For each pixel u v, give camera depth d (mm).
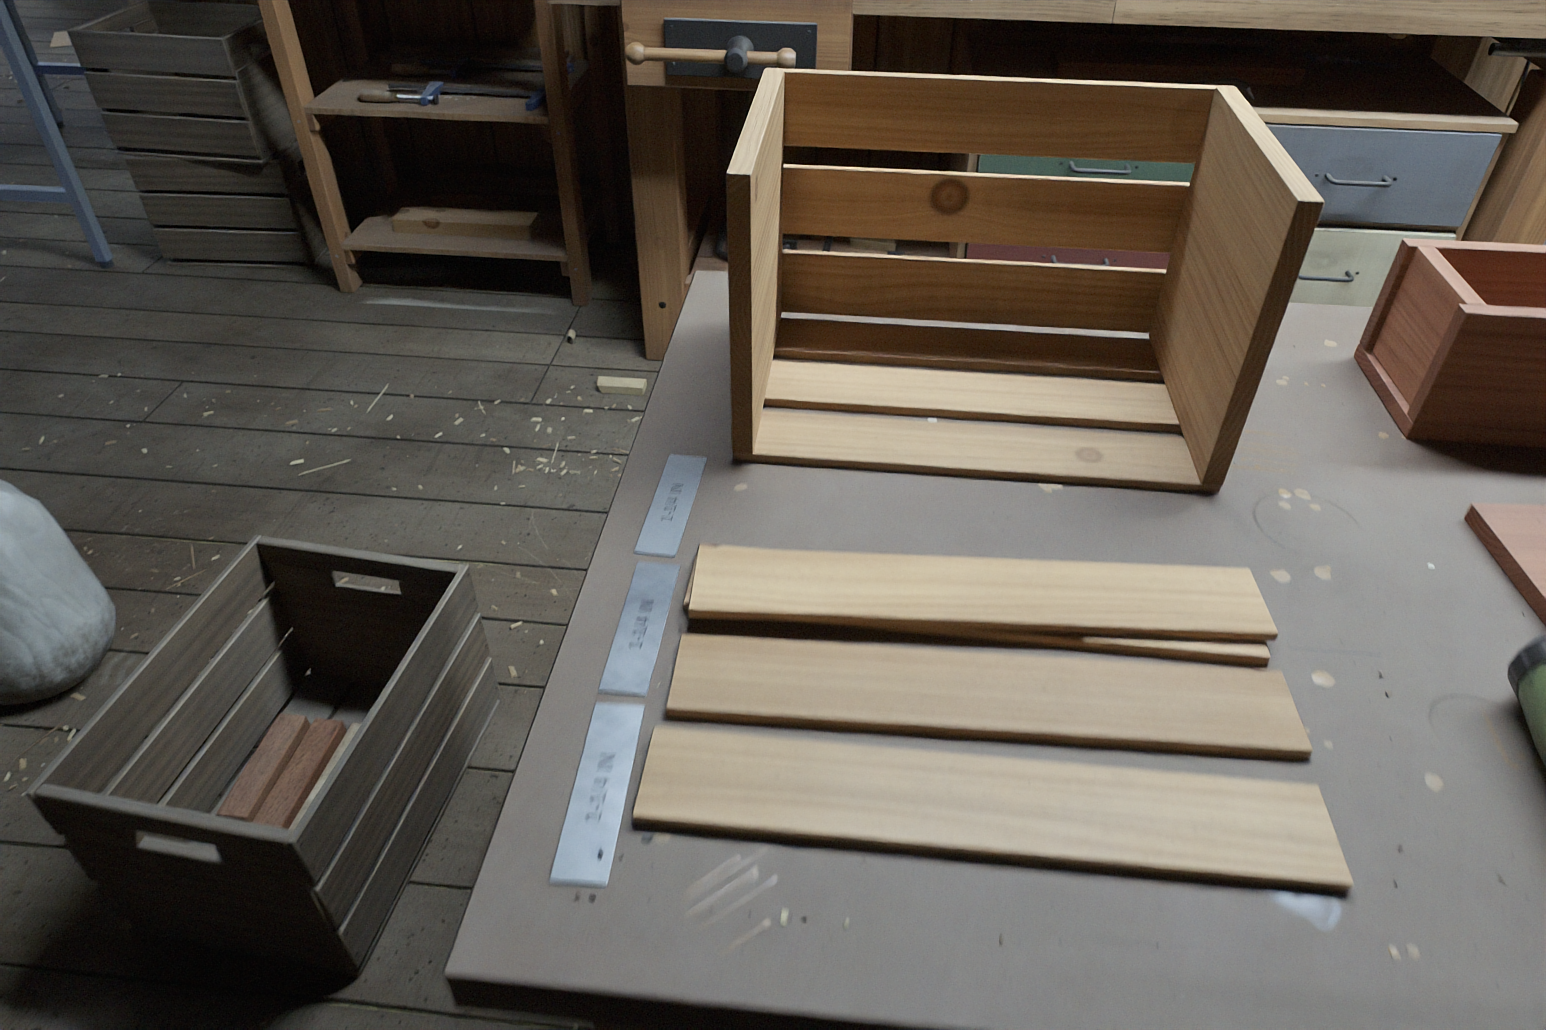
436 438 2191
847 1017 512
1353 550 785
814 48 1864
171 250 2769
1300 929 548
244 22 2650
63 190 2660
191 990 1277
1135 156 908
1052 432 887
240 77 2461
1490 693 676
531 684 1664
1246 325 756
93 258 2837
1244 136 788
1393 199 2061
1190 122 885
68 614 1586
